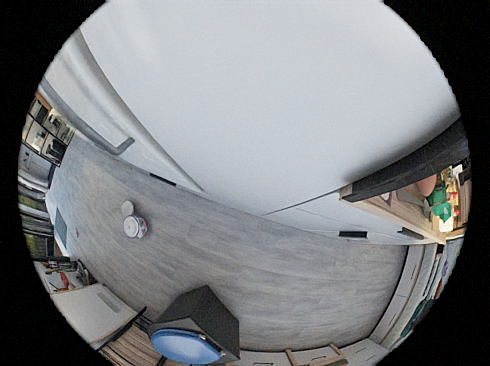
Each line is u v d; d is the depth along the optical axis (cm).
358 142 7.5
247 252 94.6
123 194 101.2
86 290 39.0
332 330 67.1
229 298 83.1
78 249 75.4
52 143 77.2
